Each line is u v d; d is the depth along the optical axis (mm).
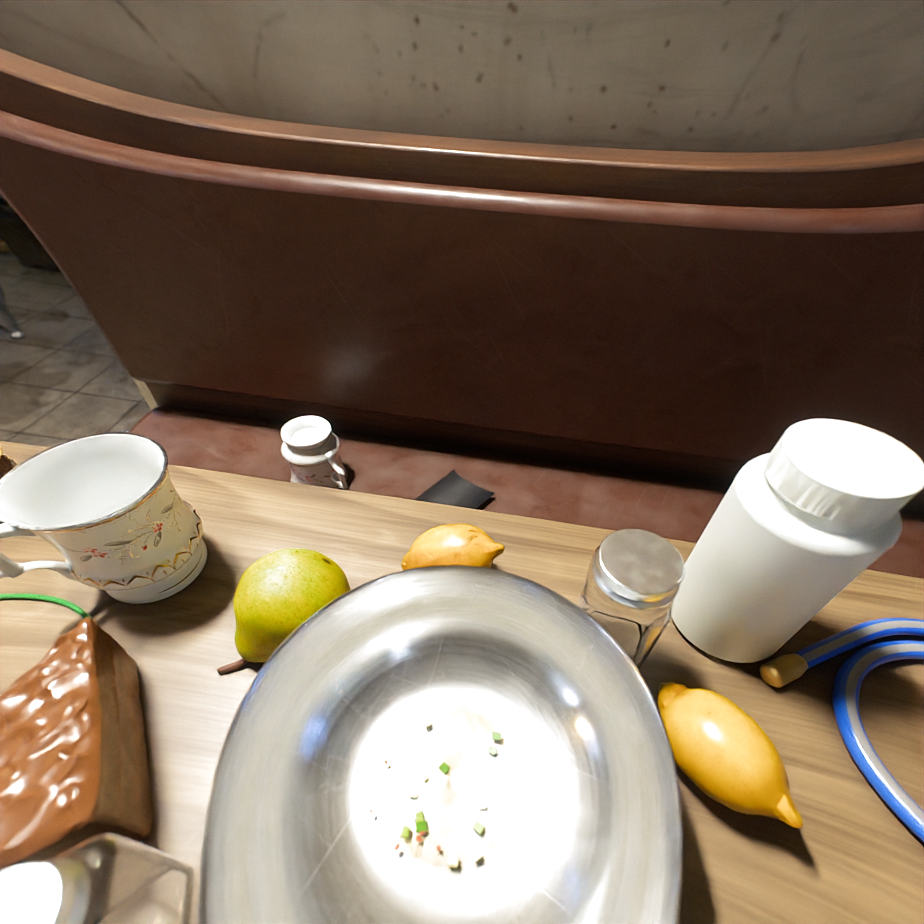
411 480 835
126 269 723
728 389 683
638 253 580
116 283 743
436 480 836
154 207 650
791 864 290
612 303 627
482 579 320
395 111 607
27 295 2079
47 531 303
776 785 274
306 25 575
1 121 633
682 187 561
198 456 864
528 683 328
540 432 795
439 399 784
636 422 748
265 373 813
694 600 342
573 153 575
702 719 289
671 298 610
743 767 274
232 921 221
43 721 268
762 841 294
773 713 337
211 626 370
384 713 322
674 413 725
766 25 520
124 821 268
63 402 1645
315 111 623
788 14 516
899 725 338
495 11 537
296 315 724
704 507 807
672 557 286
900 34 522
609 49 540
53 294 2097
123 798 271
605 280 608
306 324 731
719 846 291
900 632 371
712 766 279
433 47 563
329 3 561
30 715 270
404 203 588
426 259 630
